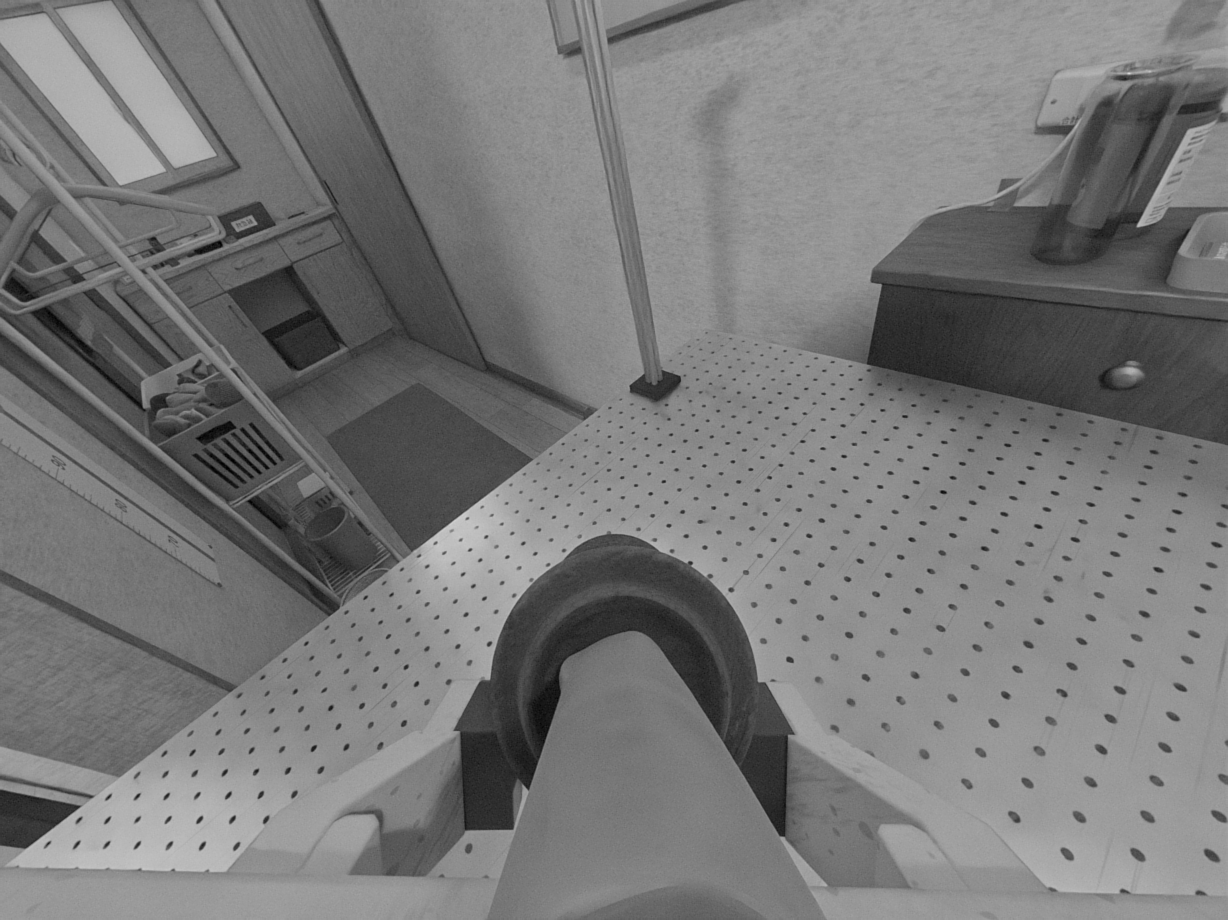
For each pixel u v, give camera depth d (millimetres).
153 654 533
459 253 1958
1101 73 507
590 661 51
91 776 562
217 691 599
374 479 2023
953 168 666
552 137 1181
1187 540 376
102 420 1139
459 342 2516
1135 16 489
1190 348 455
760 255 967
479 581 519
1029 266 523
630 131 1008
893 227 764
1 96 2068
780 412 608
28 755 511
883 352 679
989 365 590
